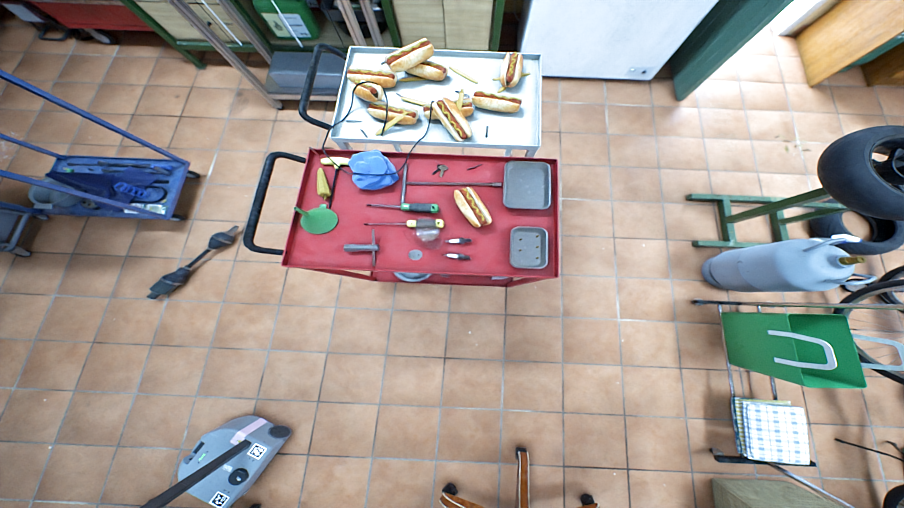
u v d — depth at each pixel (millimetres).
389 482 1256
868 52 1554
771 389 1289
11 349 1382
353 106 833
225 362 1375
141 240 1525
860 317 1452
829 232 1477
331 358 1383
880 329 1438
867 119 1756
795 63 1862
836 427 1324
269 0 1435
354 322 1427
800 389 1364
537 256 722
